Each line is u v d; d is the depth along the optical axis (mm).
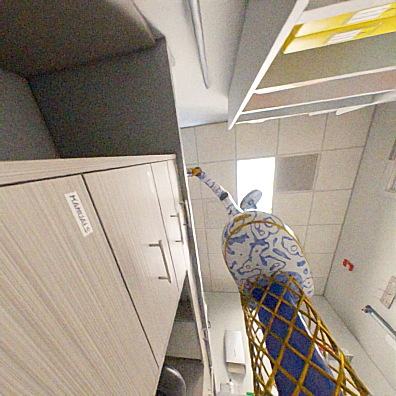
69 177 164
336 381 277
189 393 861
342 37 263
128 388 237
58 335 144
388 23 245
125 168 265
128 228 263
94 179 197
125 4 345
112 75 528
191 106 1174
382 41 369
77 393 158
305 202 2157
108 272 211
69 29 391
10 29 373
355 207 1992
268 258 540
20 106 546
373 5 196
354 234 2033
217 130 1947
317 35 254
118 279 230
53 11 342
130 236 267
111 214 224
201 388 874
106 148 630
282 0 212
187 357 987
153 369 318
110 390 201
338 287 2380
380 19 235
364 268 1920
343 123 1755
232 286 2959
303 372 307
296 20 206
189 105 1146
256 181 2134
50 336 137
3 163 114
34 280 128
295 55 398
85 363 169
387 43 369
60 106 589
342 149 1857
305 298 485
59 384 142
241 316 2567
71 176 167
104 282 203
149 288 323
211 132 1965
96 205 198
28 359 121
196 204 2384
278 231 508
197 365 971
